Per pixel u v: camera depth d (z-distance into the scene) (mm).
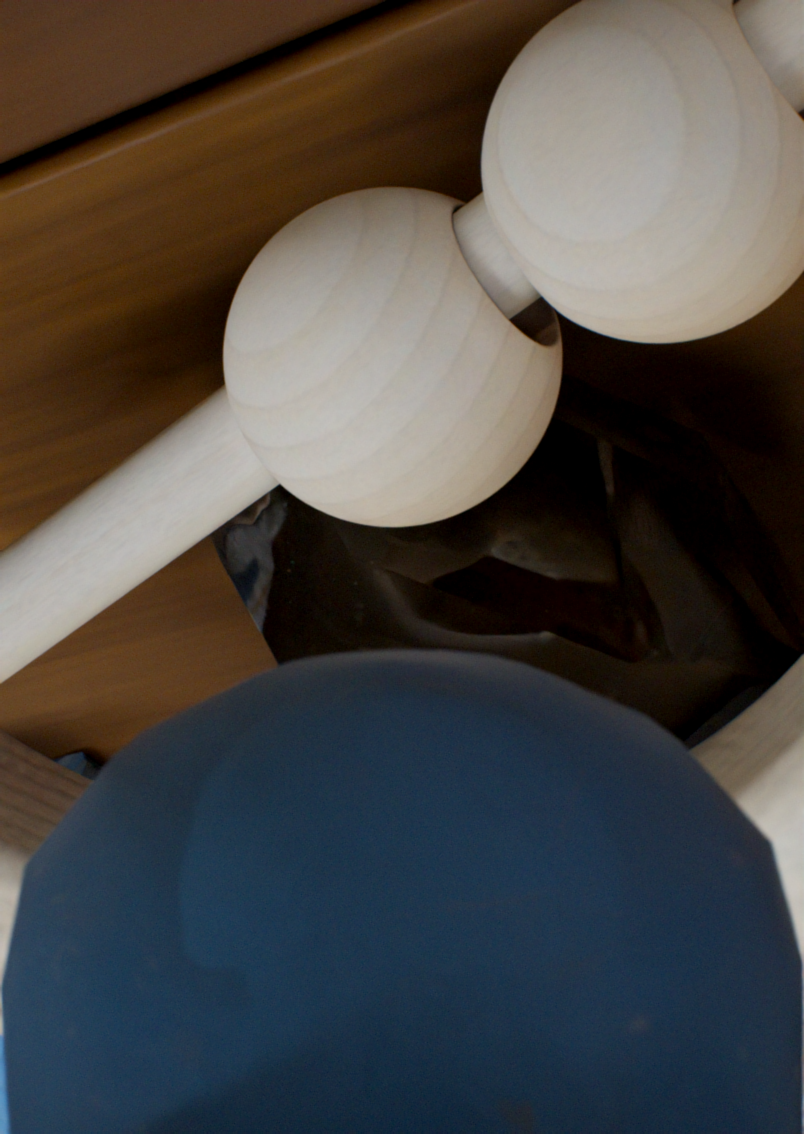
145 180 215
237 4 200
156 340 227
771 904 73
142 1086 68
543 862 68
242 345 182
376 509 183
